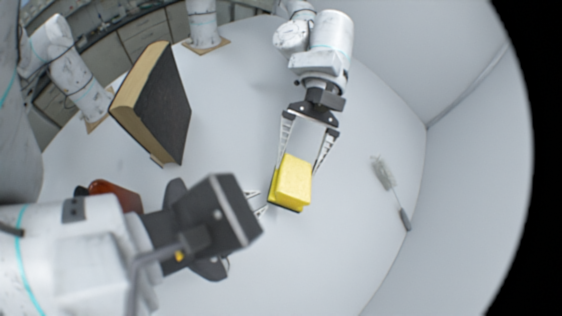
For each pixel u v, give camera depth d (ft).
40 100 2.221
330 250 1.143
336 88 0.868
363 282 0.979
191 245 0.213
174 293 0.954
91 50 2.889
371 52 2.060
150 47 0.886
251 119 1.639
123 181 1.317
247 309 0.932
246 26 2.565
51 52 0.604
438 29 0.703
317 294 0.975
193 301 0.939
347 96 1.890
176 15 4.178
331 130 0.951
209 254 0.257
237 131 1.575
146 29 3.846
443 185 0.937
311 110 0.938
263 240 1.187
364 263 1.064
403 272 0.796
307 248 1.158
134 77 0.753
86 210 0.206
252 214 0.289
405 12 1.017
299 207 0.911
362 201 1.322
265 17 2.847
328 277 1.039
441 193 0.917
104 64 3.585
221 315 0.897
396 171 1.465
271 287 1.021
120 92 0.705
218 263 0.403
